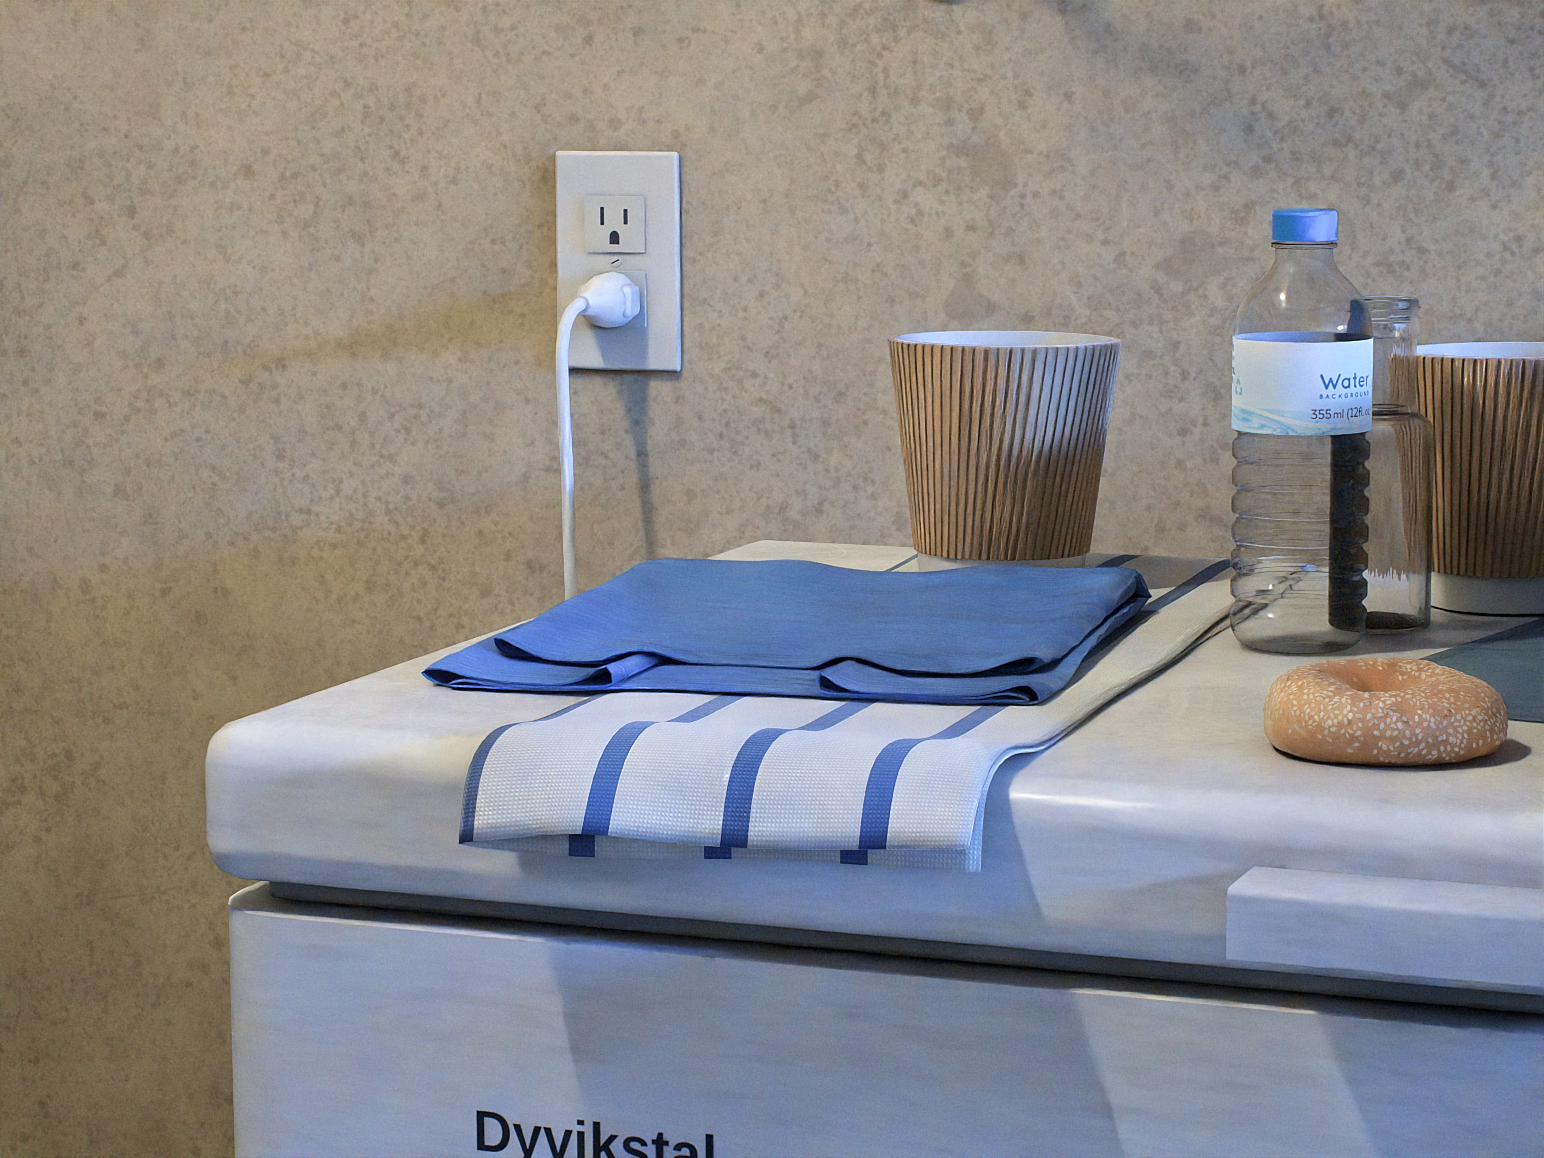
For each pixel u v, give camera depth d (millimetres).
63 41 2071
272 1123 1393
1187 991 1264
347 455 2040
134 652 2107
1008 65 1873
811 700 1403
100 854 2133
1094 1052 1269
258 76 2029
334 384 2037
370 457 2035
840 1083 1305
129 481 2093
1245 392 1505
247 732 1377
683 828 1283
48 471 2112
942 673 1425
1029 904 1266
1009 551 1642
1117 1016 1264
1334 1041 1237
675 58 1938
